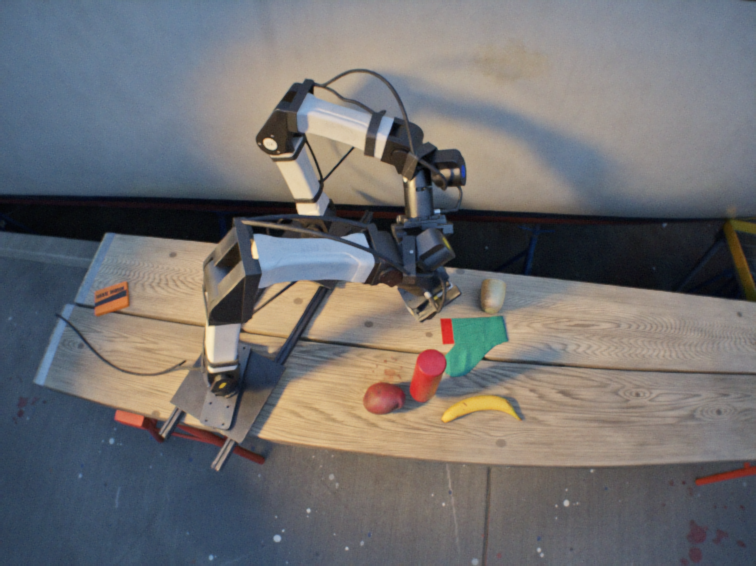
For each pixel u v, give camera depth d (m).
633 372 1.009
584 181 1.260
